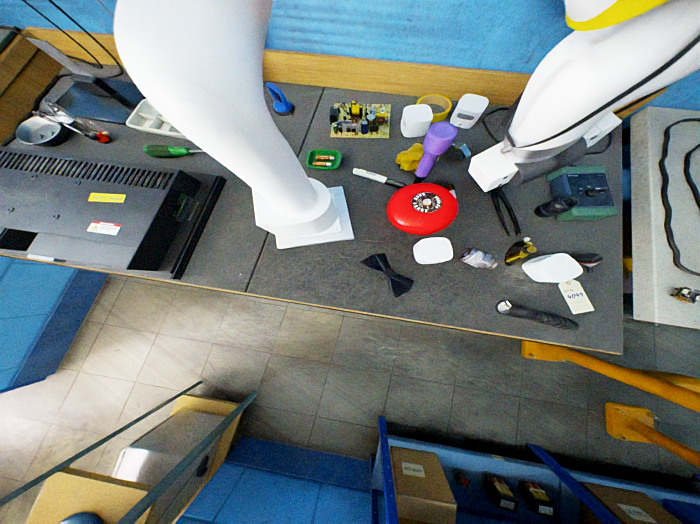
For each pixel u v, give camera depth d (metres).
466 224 0.374
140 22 0.089
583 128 0.162
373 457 0.961
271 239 0.375
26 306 0.927
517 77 0.378
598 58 0.116
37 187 0.334
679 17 0.102
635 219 0.373
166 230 0.341
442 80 0.404
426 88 0.425
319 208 0.292
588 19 0.098
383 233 0.373
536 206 0.379
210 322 1.116
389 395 1.020
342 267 0.361
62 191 0.331
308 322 1.106
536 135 0.173
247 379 1.049
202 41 0.101
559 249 0.360
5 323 0.884
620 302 0.339
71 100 0.442
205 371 1.062
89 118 0.436
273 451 0.935
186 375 1.059
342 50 0.392
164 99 0.108
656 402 0.991
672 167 0.369
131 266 0.305
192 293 1.153
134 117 0.420
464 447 0.967
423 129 0.394
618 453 0.949
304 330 1.097
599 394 1.003
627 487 0.809
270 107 0.442
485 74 0.381
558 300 0.341
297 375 1.049
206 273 0.363
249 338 1.093
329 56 0.394
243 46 0.124
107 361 1.082
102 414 1.027
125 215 0.319
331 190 0.381
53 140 0.412
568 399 1.001
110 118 0.429
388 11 0.326
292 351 1.075
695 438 0.956
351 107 0.406
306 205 0.272
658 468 0.933
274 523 0.676
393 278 0.340
